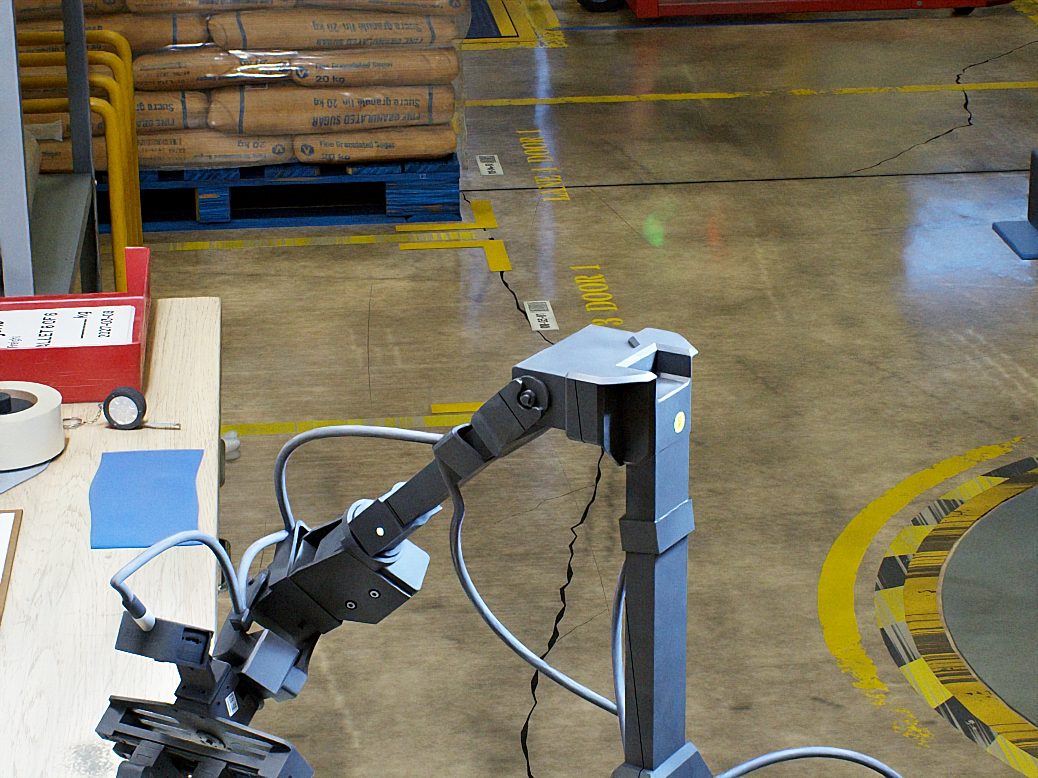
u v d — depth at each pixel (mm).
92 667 2165
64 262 3832
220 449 2864
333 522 1720
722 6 8667
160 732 1742
